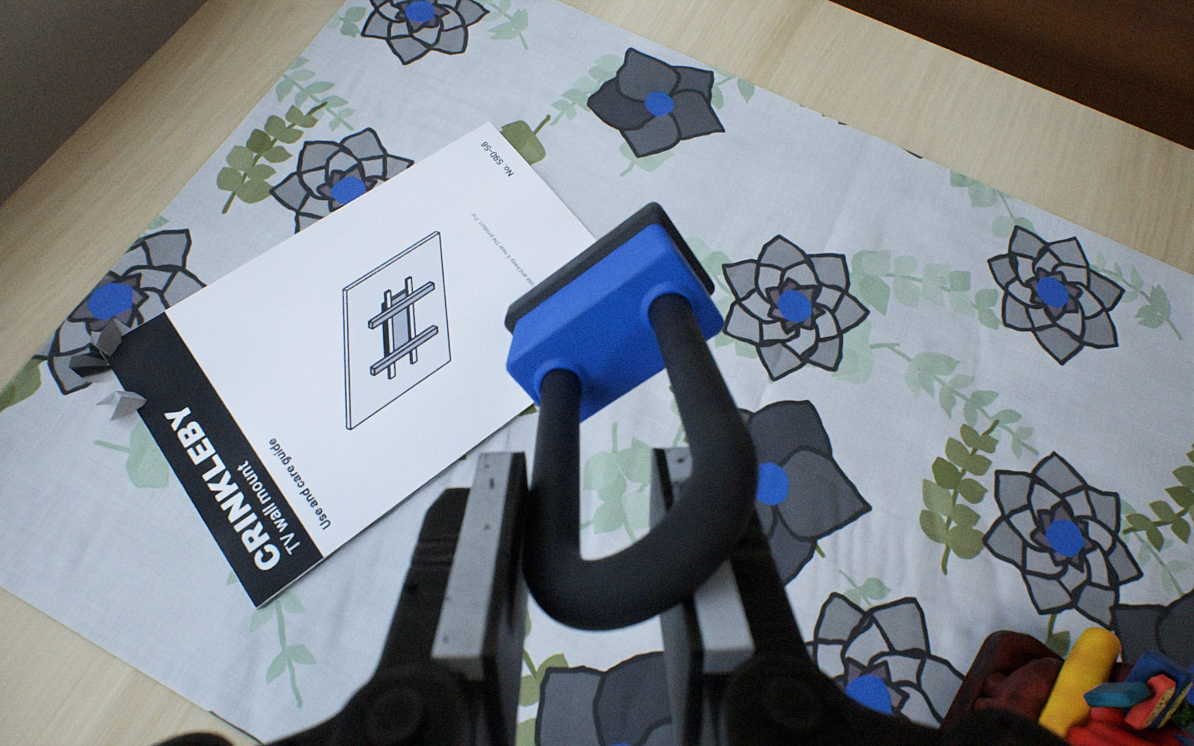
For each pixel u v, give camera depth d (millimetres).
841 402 289
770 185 328
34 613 240
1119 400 298
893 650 254
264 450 263
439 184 312
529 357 133
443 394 276
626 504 267
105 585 244
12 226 294
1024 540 272
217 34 340
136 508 254
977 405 293
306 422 268
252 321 282
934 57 367
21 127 352
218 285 287
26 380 269
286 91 329
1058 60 623
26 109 350
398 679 59
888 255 318
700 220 318
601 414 280
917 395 292
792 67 357
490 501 83
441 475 266
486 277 296
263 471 260
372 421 270
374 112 328
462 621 66
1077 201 337
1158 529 278
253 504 255
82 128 315
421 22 351
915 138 345
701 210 320
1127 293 319
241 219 302
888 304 308
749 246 314
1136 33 602
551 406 118
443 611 67
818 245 317
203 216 301
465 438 269
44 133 364
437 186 312
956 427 288
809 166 333
